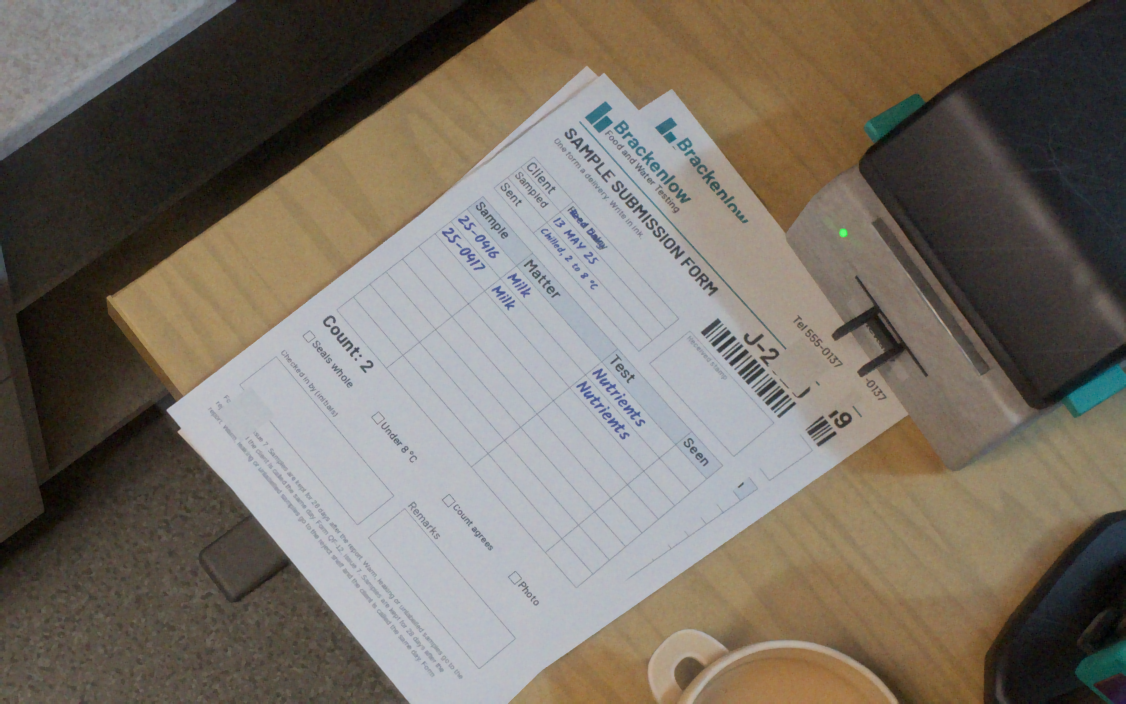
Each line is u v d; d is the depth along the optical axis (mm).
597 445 1075
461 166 1119
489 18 1833
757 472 1075
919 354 1040
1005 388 1019
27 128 962
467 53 1137
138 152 1407
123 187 1400
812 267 1094
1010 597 1066
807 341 1094
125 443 1850
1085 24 1010
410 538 1057
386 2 1443
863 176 1041
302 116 1801
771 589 1063
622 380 1085
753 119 1133
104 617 1808
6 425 1452
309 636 1810
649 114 1127
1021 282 996
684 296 1098
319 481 1063
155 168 1404
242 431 1068
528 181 1112
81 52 965
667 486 1069
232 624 1810
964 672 1055
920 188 1017
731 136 1130
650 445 1076
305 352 1081
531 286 1097
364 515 1059
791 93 1138
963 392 1029
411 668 1038
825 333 1095
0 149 962
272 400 1074
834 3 1154
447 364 1083
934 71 1145
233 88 1422
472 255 1100
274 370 1078
